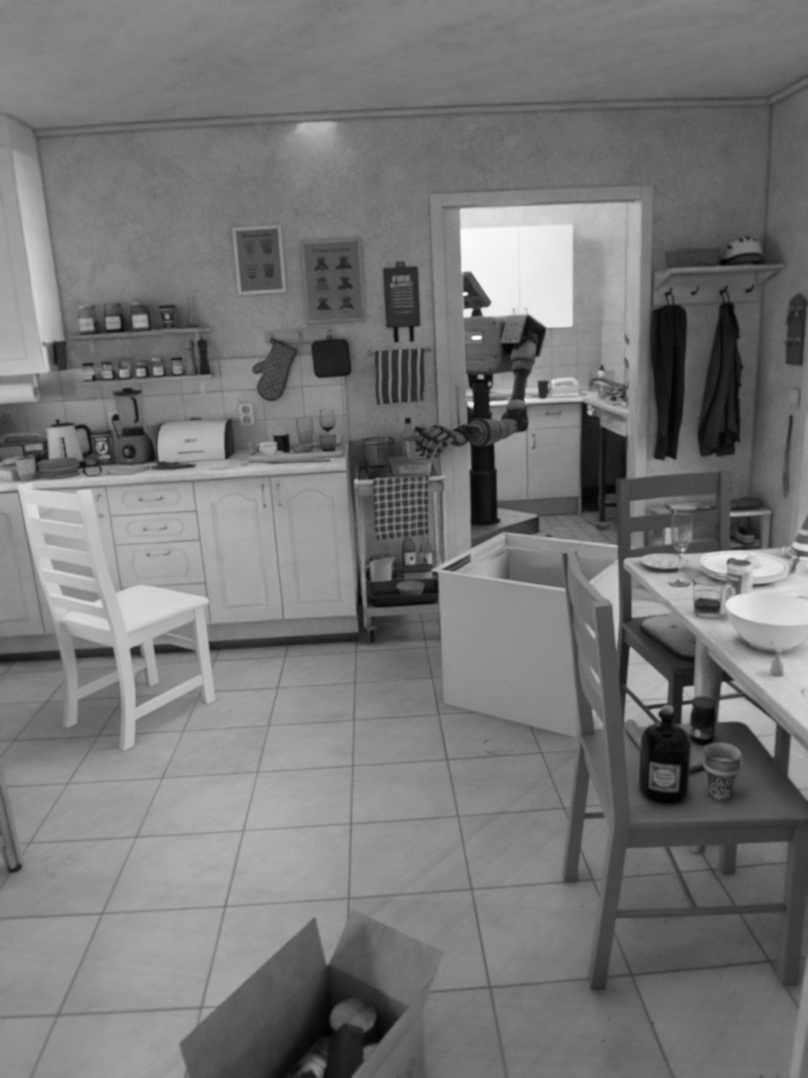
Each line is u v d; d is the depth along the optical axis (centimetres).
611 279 614.5
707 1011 170.6
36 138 369.0
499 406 577.4
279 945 196.9
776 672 164.5
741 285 400.4
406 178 381.5
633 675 334.8
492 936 196.3
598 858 222.8
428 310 398.8
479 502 480.0
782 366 388.7
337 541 367.3
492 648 299.2
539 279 578.7
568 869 212.8
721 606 205.6
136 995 183.1
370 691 333.4
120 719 319.5
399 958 160.6
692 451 424.5
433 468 402.5
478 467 475.2
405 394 403.4
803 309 363.2
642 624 266.7
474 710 311.7
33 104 327.2
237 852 233.8
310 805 255.4
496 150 379.7
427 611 374.1
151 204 379.4
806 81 342.7
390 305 394.4
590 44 292.7
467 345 453.8
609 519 581.0
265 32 264.7
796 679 163.1
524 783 261.4
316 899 212.6
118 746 298.4
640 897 206.6
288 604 374.6
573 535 552.0
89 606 288.8
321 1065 148.5
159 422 407.2
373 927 166.6
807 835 165.2
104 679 327.9
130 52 275.0
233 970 189.5
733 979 178.6
